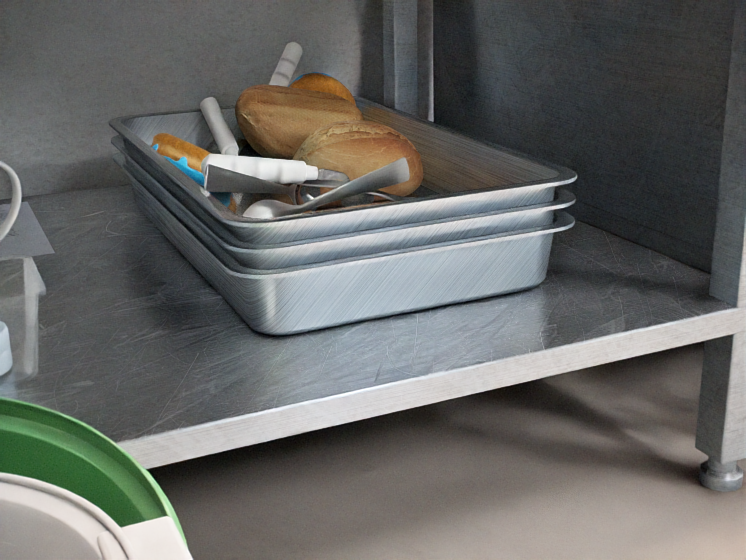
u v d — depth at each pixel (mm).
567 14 1179
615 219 1161
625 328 838
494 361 784
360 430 1074
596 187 1181
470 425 1079
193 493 962
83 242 1102
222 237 812
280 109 1175
